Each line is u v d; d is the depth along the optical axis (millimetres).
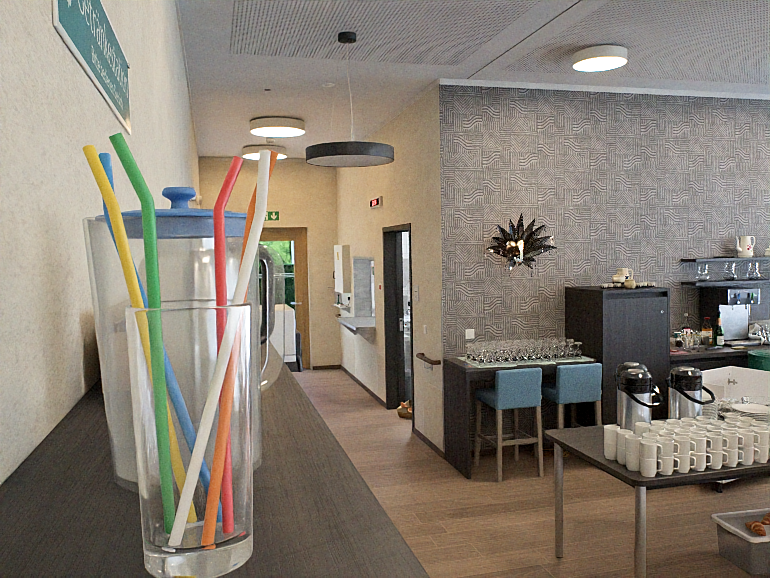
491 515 4503
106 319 770
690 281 6259
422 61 5028
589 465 5492
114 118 1100
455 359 5595
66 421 637
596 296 5453
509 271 5794
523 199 5792
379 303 7798
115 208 316
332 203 10197
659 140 6113
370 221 8092
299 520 389
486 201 5704
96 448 544
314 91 5891
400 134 6698
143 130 1589
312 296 10192
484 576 3665
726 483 5012
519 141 5754
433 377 5952
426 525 4362
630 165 6049
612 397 5439
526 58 5007
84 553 352
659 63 5227
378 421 7060
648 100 6061
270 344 1148
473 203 5674
